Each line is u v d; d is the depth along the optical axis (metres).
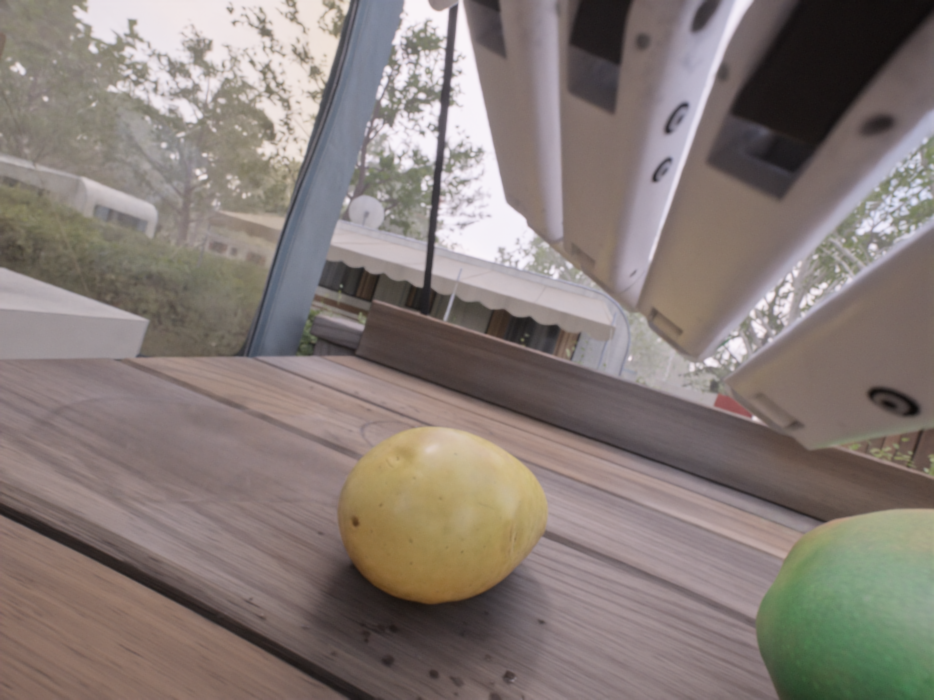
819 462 0.436
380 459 0.109
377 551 0.096
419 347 0.539
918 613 0.073
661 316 0.068
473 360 0.523
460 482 0.105
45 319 0.371
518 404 0.508
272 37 10.935
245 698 0.079
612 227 0.059
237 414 0.216
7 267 4.089
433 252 1.007
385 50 0.596
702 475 0.460
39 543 0.100
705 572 0.203
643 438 0.475
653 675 0.119
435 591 0.100
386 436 0.257
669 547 0.220
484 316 5.572
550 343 5.336
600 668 0.115
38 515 0.112
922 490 0.418
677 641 0.139
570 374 0.496
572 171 0.057
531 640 0.116
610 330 3.529
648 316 0.067
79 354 0.405
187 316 3.514
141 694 0.075
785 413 0.057
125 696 0.074
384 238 5.944
